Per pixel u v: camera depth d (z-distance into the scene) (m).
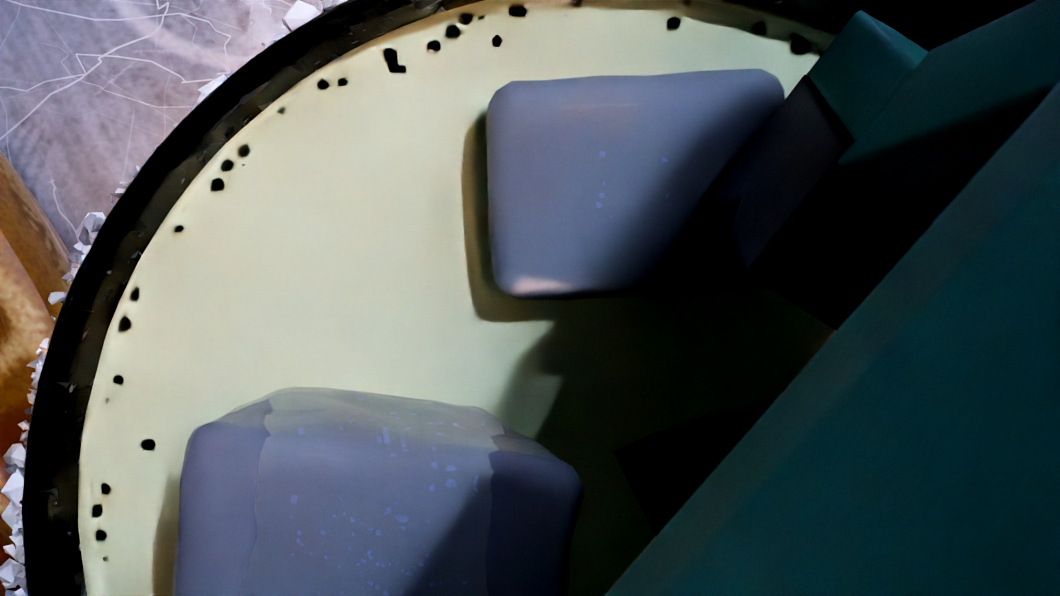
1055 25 0.058
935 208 0.072
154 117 0.197
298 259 0.103
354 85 0.101
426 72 0.100
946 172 0.067
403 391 0.103
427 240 0.102
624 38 0.099
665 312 0.101
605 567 0.104
